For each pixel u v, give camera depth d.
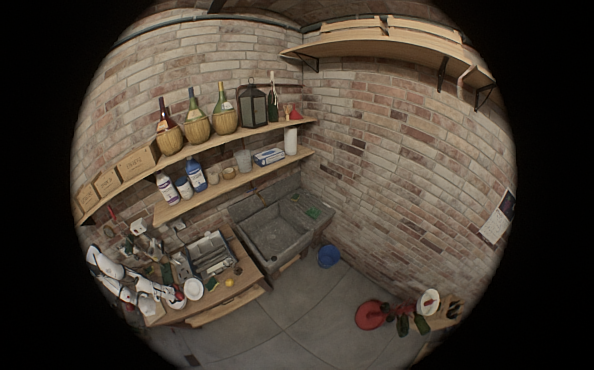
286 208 1.397
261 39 0.620
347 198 1.223
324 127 1.113
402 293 0.912
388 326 0.663
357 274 1.431
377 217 1.019
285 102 1.052
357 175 1.048
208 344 0.482
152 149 0.418
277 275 1.370
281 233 1.380
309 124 1.224
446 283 0.424
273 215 1.509
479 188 0.261
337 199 1.325
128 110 0.294
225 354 0.429
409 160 0.673
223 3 0.229
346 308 1.052
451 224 0.471
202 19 0.287
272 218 1.522
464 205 0.376
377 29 0.282
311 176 1.501
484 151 0.194
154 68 0.299
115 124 0.248
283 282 1.413
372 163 0.907
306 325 0.917
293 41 0.763
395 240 0.921
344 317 0.952
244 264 0.847
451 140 0.392
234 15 0.368
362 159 0.961
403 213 0.808
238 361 0.383
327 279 1.429
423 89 0.417
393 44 0.285
